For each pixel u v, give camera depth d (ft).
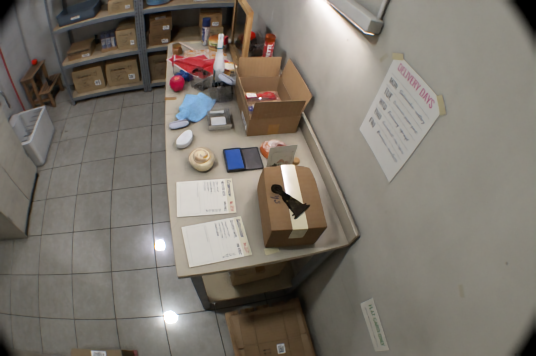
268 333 4.417
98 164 6.704
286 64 4.160
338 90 3.049
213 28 7.527
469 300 1.478
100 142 7.138
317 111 3.657
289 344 4.335
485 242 1.379
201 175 3.435
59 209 5.739
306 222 2.736
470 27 1.194
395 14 1.851
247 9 3.799
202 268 2.773
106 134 7.336
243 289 4.832
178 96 4.244
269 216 2.726
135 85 8.275
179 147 3.578
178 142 3.559
